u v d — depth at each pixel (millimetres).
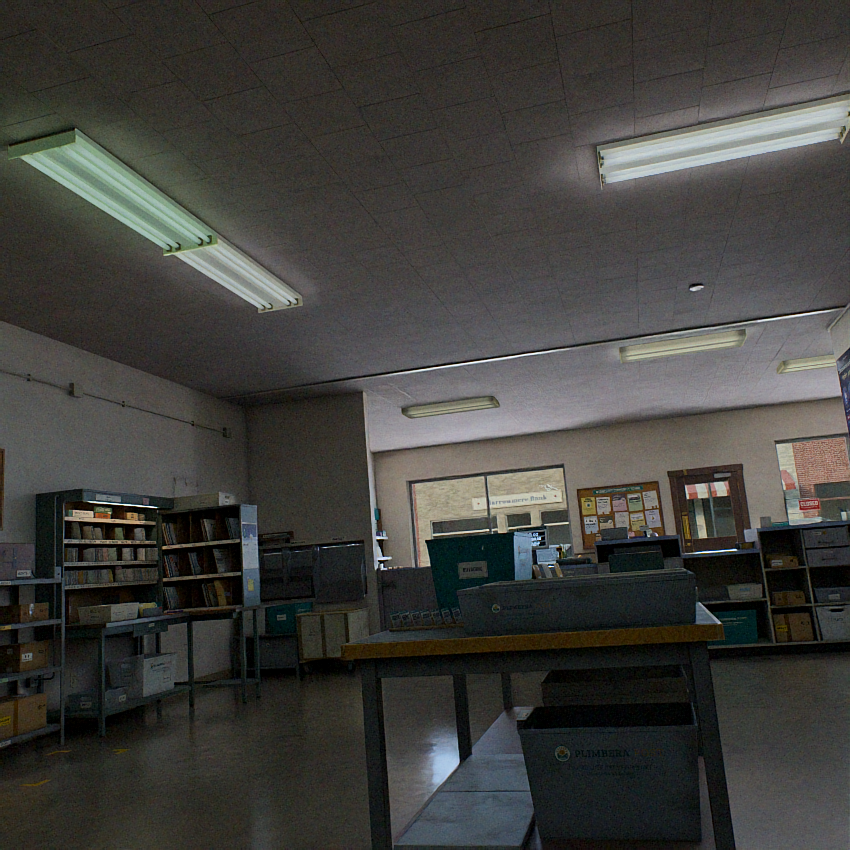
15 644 5293
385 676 2164
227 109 3461
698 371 9436
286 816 3332
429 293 5996
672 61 3374
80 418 6556
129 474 7100
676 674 2845
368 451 8981
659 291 6382
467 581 2856
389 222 4715
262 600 9030
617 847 2032
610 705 2420
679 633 1936
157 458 7550
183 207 4323
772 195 4769
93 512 6266
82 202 4178
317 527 8940
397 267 5428
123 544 6592
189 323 6238
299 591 8824
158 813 3529
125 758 4748
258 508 9172
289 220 4581
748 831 2732
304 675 8053
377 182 4219
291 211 4472
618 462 12769
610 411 11641
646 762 2076
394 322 6628
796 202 4897
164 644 7290
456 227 4860
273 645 8396
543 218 4833
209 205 4324
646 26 3135
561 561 7665
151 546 6960
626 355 8063
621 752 2095
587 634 1993
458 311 6478
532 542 8132
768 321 7524
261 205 4372
